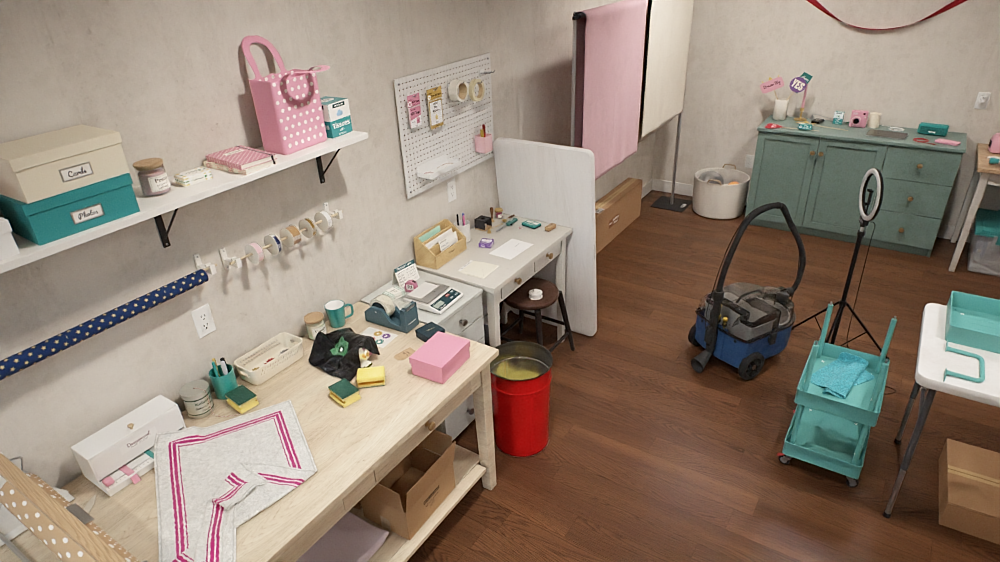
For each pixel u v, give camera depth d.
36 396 1.861
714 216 5.354
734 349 3.406
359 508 2.587
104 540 1.565
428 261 3.146
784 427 3.112
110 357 2.020
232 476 1.959
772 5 4.861
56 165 1.567
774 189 4.999
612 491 2.803
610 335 3.893
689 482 2.829
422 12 2.853
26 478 1.649
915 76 4.548
